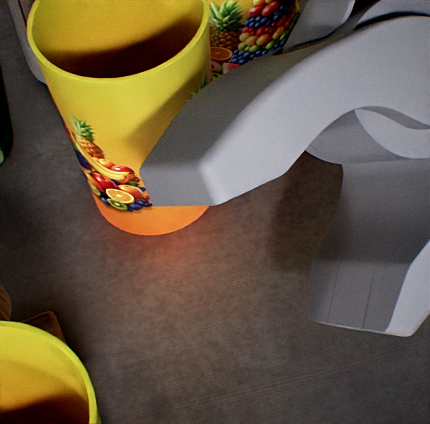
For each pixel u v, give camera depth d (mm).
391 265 435
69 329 546
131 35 551
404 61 417
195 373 526
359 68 408
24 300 558
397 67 416
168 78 478
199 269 560
